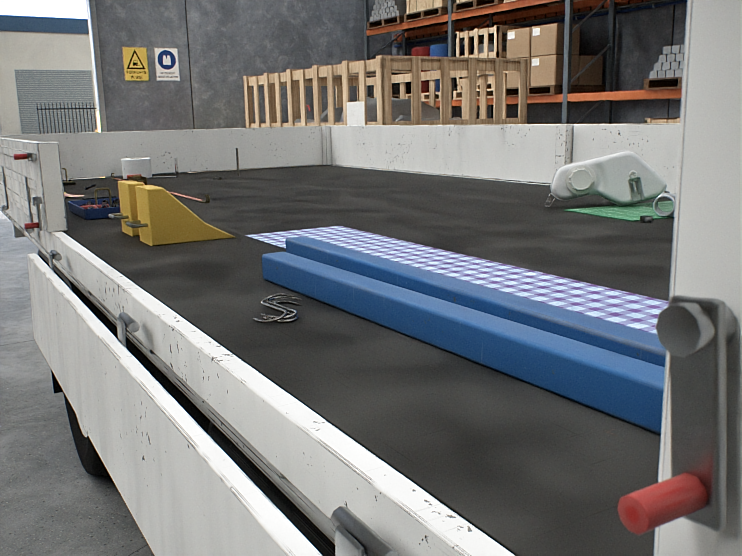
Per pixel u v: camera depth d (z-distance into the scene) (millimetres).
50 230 2147
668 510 302
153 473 1025
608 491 609
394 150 4238
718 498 311
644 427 723
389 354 974
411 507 592
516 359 863
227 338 1062
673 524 351
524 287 1326
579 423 744
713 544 333
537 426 739
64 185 3793
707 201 314
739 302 308
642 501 299
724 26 298
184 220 1898
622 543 536
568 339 848
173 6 14462
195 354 1043
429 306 1009
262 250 1770
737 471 318
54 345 1794
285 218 2330
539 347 830
